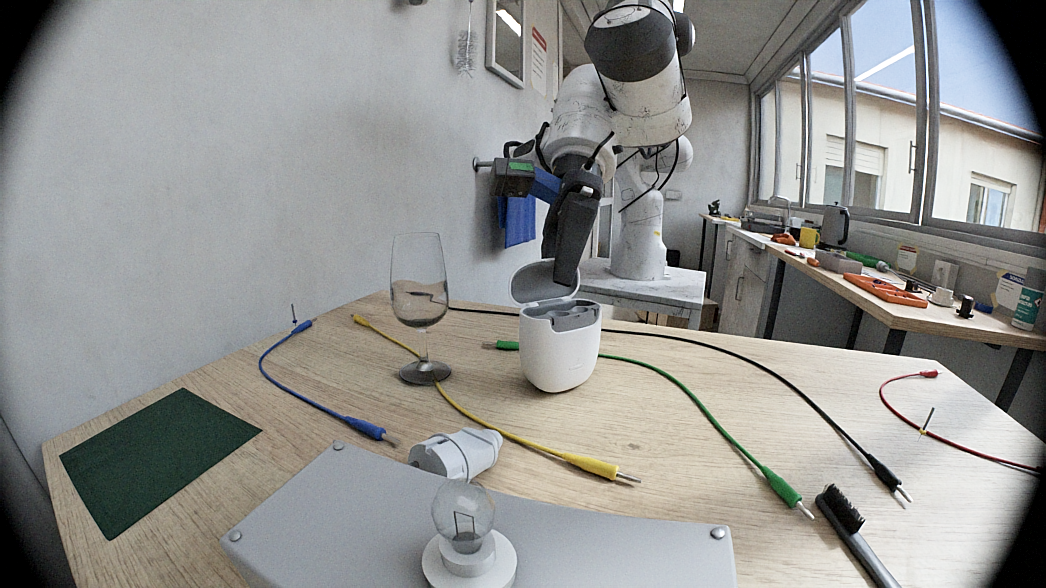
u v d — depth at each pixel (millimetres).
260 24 354
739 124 3382
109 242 247
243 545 98
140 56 224
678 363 390
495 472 236
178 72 274
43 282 180
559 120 396
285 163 471
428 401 319
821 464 207
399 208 760
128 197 260
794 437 244
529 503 138
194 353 368
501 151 1202
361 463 155
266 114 416
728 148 3516
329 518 121
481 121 1038
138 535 125
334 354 400
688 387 339
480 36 937
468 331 480
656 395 328
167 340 329
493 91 1078
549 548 116
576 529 124
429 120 801
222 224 391
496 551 107
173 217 320
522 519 130
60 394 197
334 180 575
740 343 438
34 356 172
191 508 159
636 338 461
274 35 382
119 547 112
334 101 531
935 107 712
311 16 428
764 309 1461
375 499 135
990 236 538
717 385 339
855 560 124
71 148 185
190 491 172
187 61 280
